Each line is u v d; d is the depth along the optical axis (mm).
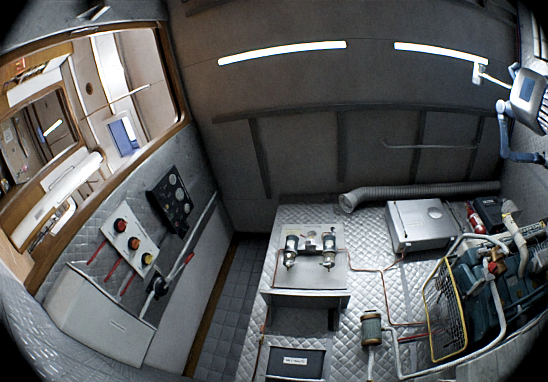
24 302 252
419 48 1235
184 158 1870
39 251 2624
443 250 1382
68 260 691
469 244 820
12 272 347
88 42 1532
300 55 1533
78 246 778
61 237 684
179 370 1333
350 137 1880
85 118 2188
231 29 1467
